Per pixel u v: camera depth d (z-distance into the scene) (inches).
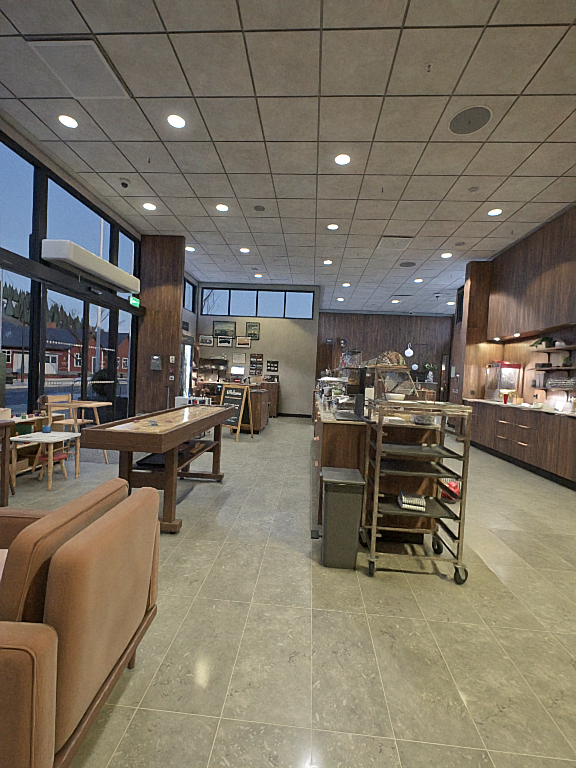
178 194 198.59
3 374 166.17
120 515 41.52
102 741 43.11
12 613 32.87
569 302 185.85
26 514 54.30
